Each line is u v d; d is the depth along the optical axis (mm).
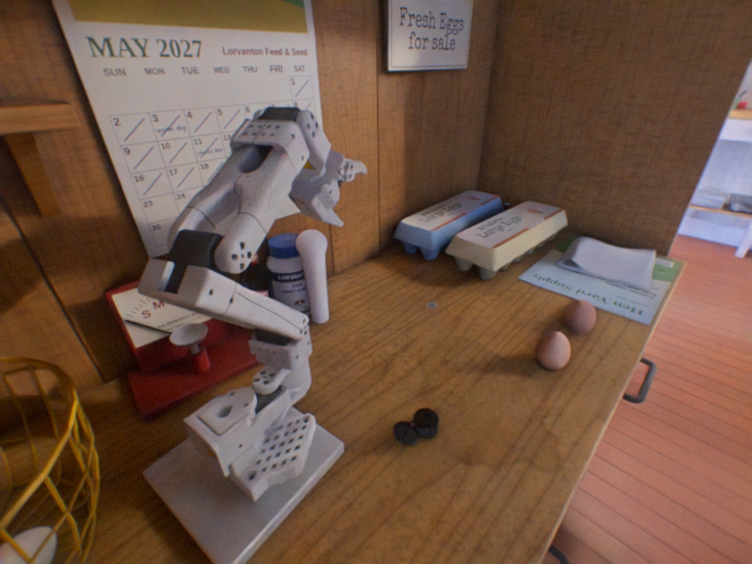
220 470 306
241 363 468
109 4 338
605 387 439
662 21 613
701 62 599
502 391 436
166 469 343
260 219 250
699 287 2288
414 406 419
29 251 364
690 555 1049
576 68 721
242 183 263
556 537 1095
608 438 1380
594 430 388
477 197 856
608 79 693
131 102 375
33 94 329
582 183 791
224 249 229
